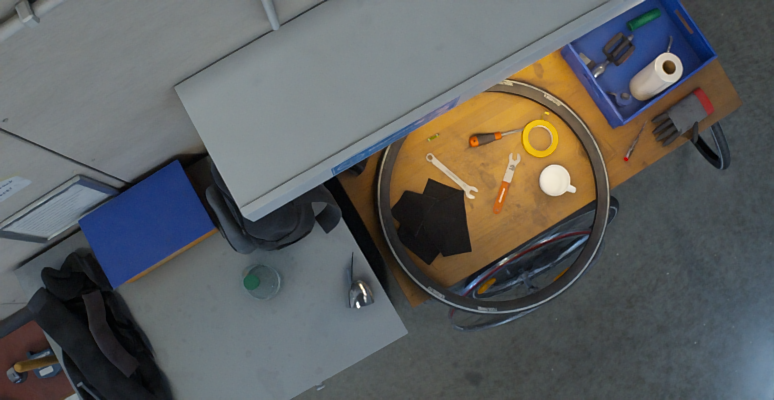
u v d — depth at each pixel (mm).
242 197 1435
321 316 1983
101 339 1873
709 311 3281
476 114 2508
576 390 3246
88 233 1868
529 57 1486
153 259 1861
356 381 3255
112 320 1938
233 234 1836
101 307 1916
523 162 2490
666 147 2495
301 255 2001
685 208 3333
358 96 1455
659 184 3346
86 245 2004
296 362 1970
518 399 3244
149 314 1984
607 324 3278
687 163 3356
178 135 1769
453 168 2489
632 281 3298
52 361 1995
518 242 2462
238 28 1376
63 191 1622
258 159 1443
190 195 1878
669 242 3317
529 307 2403
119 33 1130
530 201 2476
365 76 1460
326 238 2006
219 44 1397
